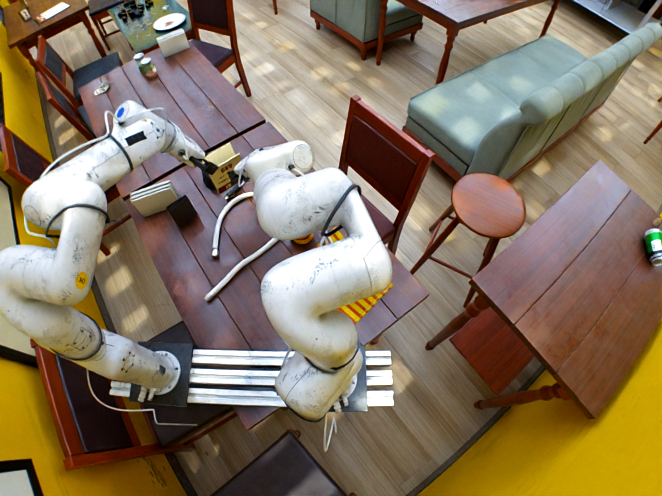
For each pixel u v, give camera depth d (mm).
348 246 442
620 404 757
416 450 1511
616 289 919
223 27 2156
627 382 815
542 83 2108
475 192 1411
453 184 2222
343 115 2538
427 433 1546
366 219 453
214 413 1198
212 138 1422
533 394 1074
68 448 768
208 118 1482
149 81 1643
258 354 968
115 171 605
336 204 473
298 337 422
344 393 868
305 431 1569
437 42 3022
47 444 799
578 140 2425
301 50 2965
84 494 802
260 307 1076
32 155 1558
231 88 1576
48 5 2335
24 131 1968
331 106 2589
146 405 1207
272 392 919
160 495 1160
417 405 1610
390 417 1589
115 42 3254
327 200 470
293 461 1119
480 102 1988
